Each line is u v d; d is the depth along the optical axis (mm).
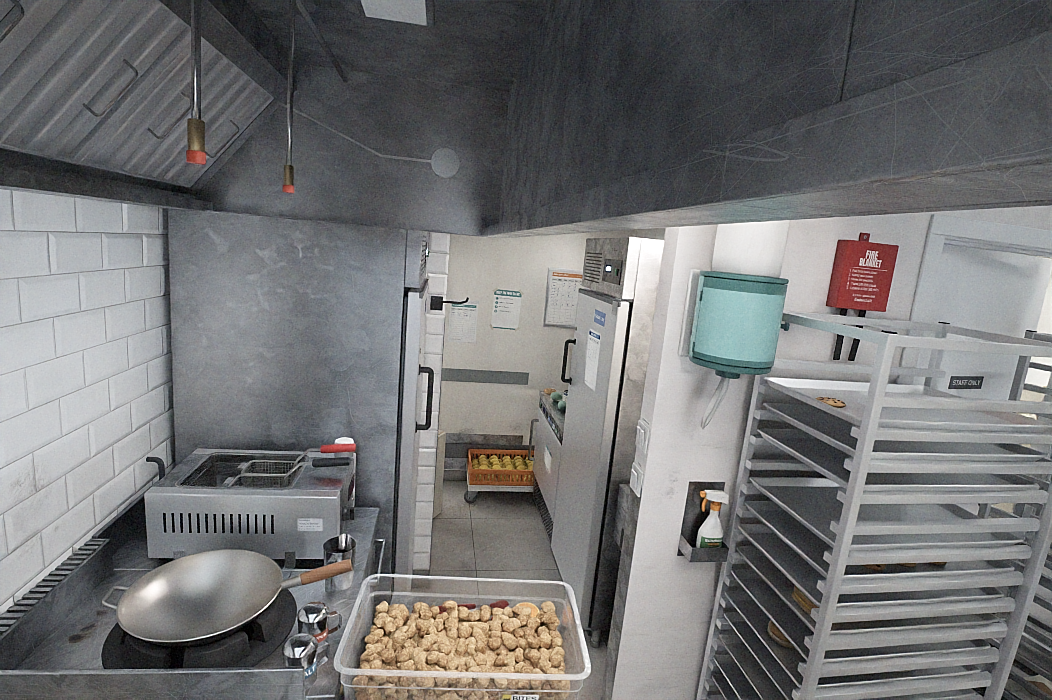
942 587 1350
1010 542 1374
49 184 928
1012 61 115
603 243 2481
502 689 1093
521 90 1385
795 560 1547
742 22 327
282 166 1623
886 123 150
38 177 901
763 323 1384
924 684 1419
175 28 982
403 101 1642
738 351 1397
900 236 1667
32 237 1130
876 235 1652
